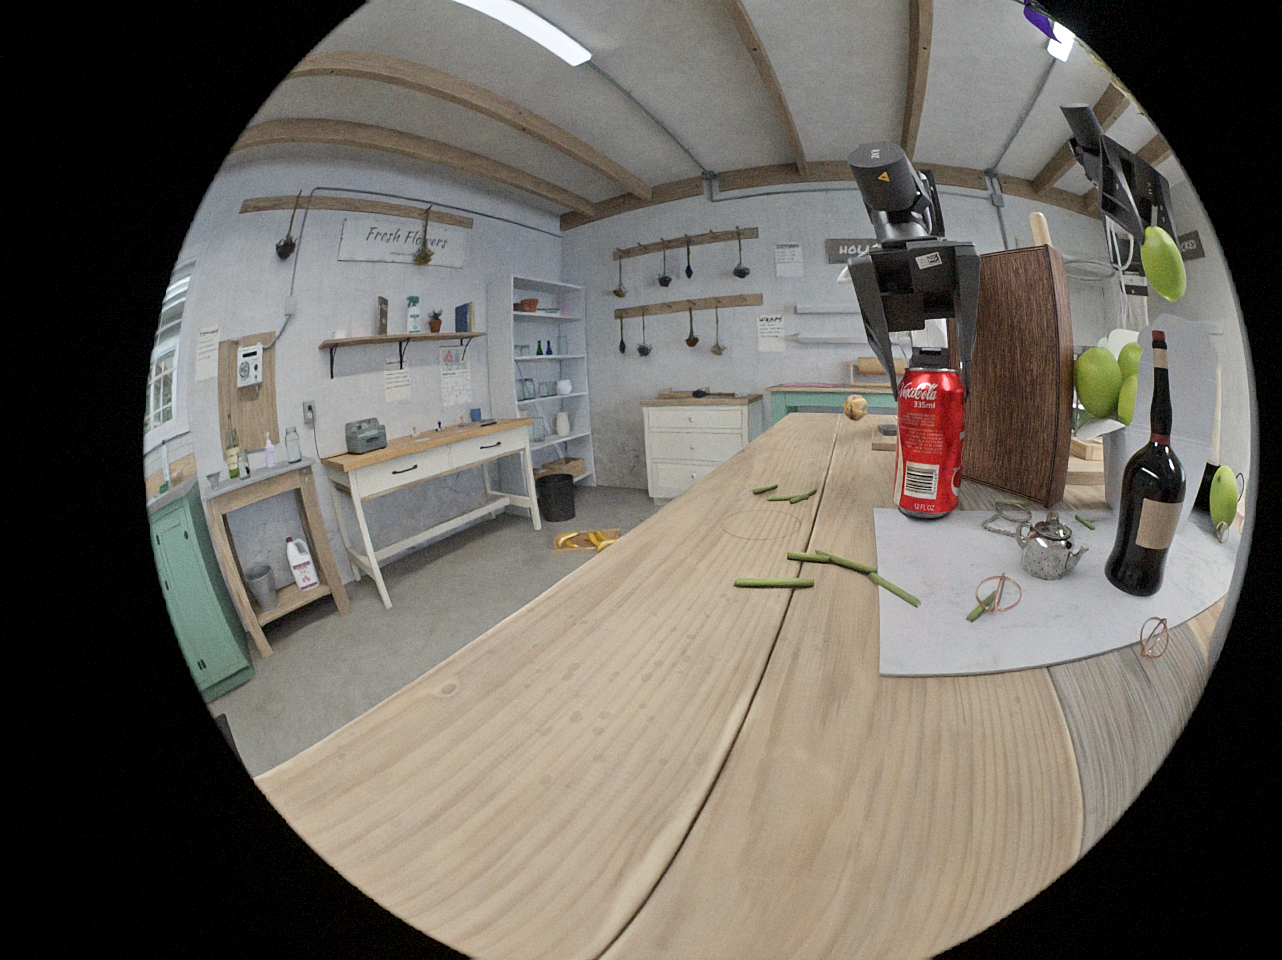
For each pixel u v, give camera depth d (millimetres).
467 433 2010
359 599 1461
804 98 1587
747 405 2642
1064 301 245
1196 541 103
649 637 183
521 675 147
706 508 370
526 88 1280
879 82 1276
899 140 1874
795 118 1832
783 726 121
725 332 3027
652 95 1583
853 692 133
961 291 249
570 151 1946
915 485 287
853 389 2193
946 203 2161
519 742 107
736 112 1805
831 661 155
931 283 276
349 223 1363
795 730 118
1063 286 243
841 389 2219
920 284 281
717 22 952
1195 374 96
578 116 1697
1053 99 681
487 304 2653
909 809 70
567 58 1067
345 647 1057
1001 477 339
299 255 1088
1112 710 57
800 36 1012
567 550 2261
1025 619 143
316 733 522
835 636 173
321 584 1252
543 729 117
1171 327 110
